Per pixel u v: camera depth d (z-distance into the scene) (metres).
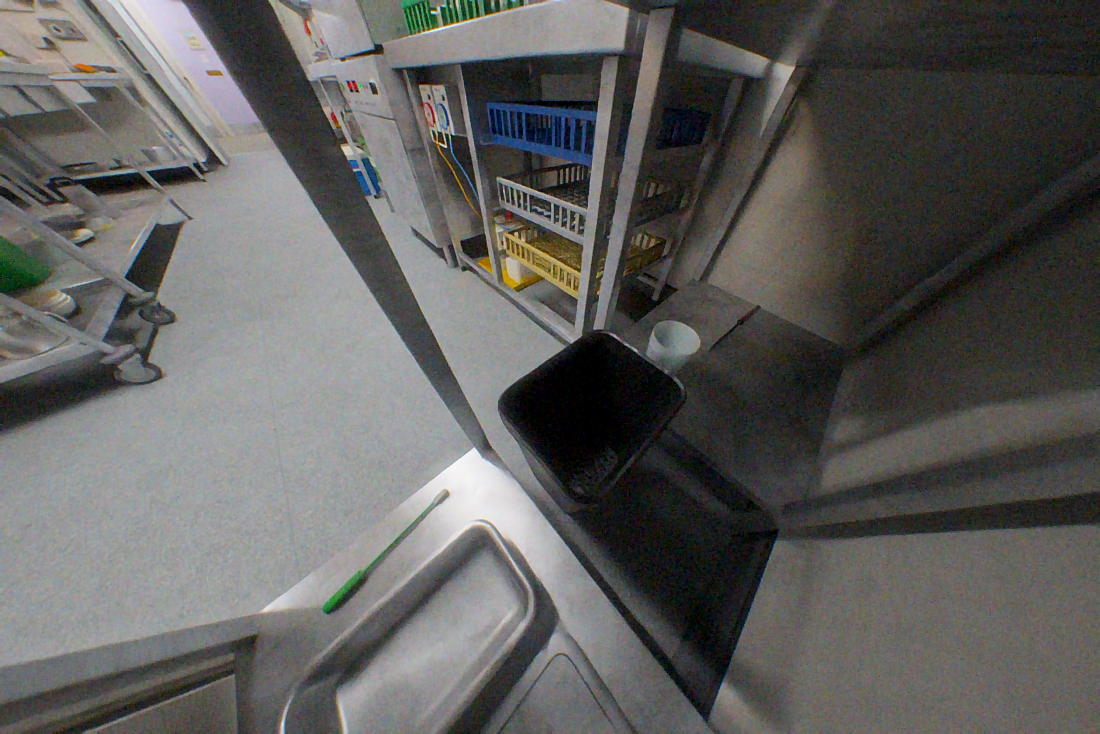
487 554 0.425
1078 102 0.395
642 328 0.828
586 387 0.678
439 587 0.393
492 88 1.070
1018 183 0.469
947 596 0.251
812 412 0.630
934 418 0.406
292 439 0.769
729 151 0.787
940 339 0.514
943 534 0.290
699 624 0.518
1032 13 0.182
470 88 0.661
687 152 0.718
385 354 1.019
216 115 4.883
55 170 2.344
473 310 1.220
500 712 0.308
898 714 0.223
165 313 1.083
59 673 0.200
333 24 0.902
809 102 0.615
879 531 0.359
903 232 0.609
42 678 0.192
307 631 0.352
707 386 0.678
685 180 0.926
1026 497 0.224
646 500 0.689
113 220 1.457
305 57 3.695
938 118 0.498
